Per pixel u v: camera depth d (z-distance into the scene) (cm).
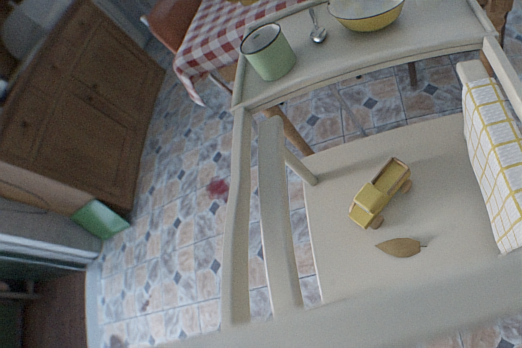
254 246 106.5
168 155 119.1
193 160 117.4
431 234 48.0
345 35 37.1
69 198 73.0
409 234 48.0
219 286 102.3
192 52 39.5
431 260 47.0
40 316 91.7
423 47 34.6
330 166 51.1
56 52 51.2
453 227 48.3
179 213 110.4
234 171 30.2
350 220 48.6
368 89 123.9
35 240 61.1
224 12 42.8
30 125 45.4
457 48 36.3
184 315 98.7
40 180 53.6
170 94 131.5
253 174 114.3
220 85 68.1
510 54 129.6
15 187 46.3
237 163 30.5
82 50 65.3
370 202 43.2
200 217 109.7
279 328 6.7
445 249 47.4
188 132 122.1
